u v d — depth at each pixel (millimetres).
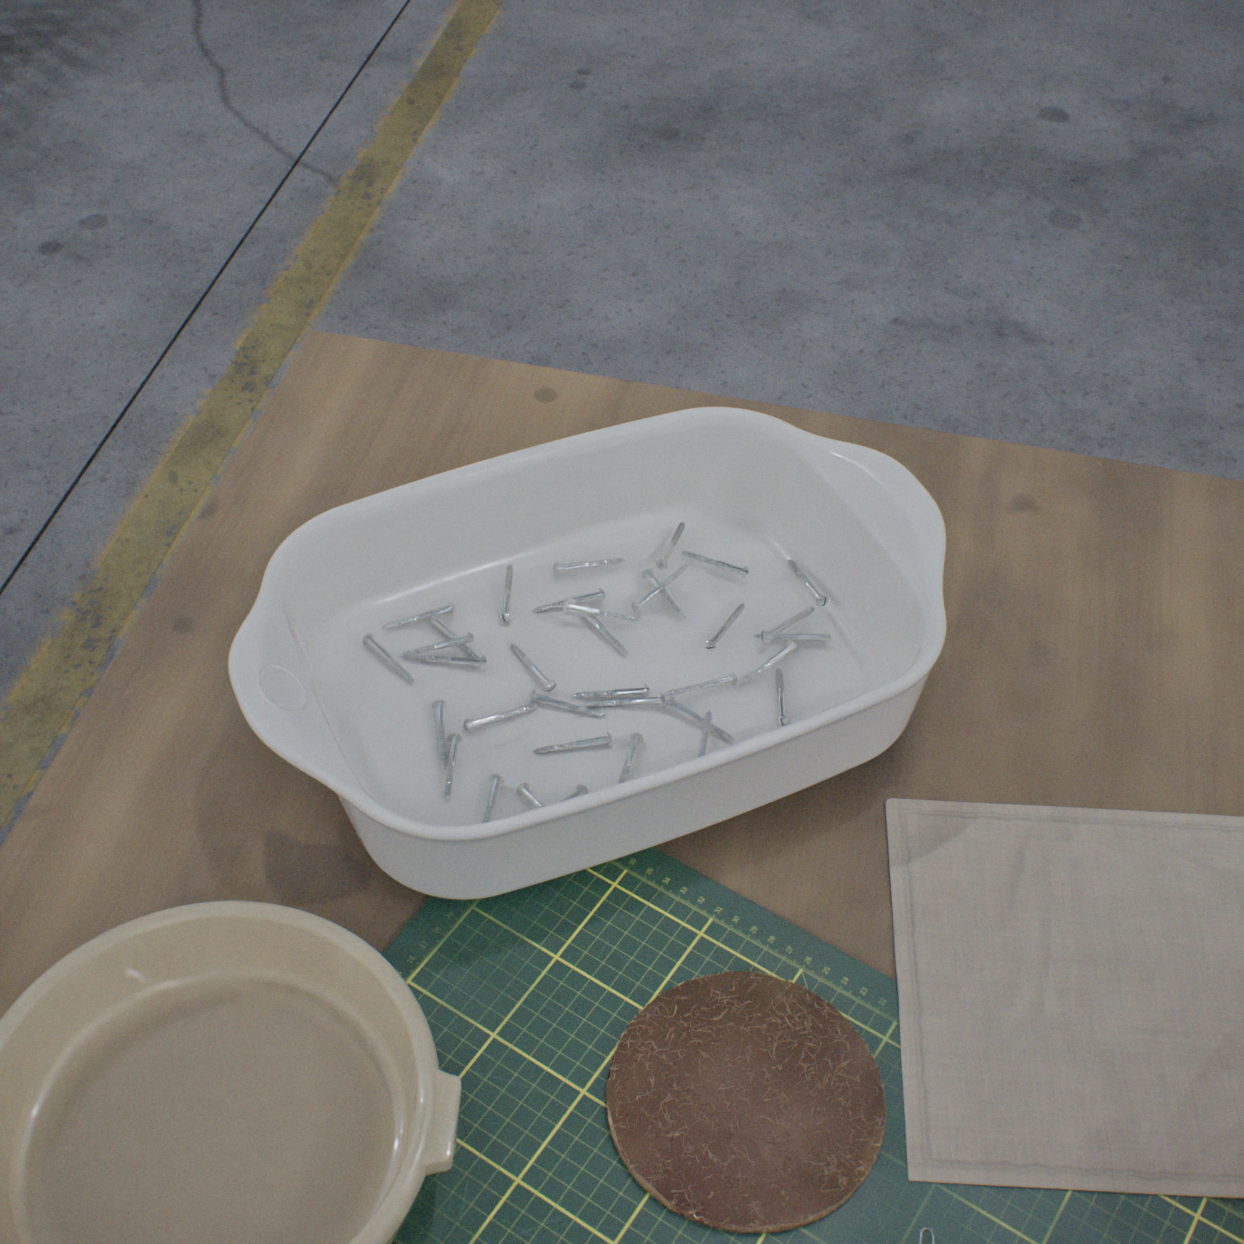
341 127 2784
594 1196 709
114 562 2068
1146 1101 742
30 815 845
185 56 2944
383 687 895
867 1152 719
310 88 2872
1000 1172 717
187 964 763
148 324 2404
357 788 764
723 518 990
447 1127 681
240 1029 750
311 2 3089
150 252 2528
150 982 760
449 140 2761
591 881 819
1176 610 956
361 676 901
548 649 916
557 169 2704
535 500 946
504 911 806
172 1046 744
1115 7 3125
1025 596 962
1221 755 883
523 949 792
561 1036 760
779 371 2349
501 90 2876
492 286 2479
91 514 2128
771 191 2668
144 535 2102
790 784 832
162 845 833
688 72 2928
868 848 838
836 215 2623
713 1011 764
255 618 834
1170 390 2334
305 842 836
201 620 939
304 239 2557
